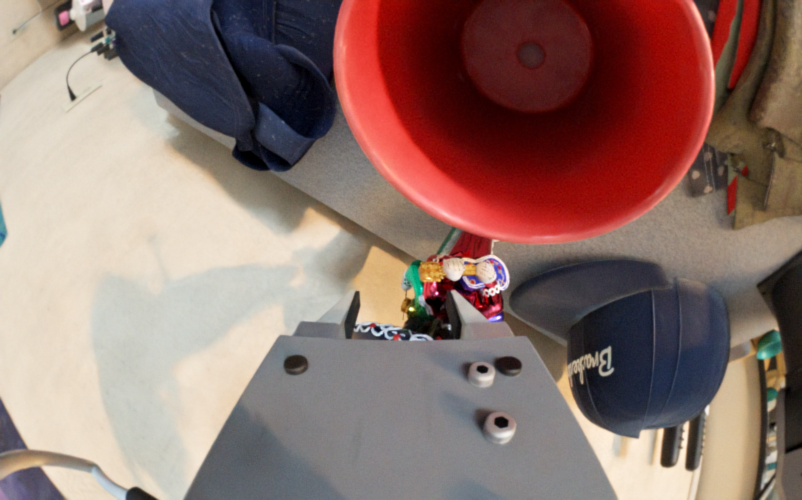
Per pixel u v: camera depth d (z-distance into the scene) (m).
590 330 0.193
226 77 0.142
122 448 0.137
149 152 0.300
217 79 0.145
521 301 0.241
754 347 0.268
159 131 0.322
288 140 0.179
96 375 0.158
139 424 0.160
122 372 0.176
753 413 0.233
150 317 0.216
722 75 0.051
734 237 0.103
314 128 0.192
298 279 0.295
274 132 0.176
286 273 0.294
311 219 0.337
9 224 0.137
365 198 0.264
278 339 0.069
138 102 0.334
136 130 0.308
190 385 0.203
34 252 0.159
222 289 0.261
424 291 0.149
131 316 0.206
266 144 0.185
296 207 0.338
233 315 0.253
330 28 0.136
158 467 0.146
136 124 0.312
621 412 0.142
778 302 0.077
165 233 0.262
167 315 0.225
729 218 0.099
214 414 0.199
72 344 0.155
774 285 0.086
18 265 0.135
